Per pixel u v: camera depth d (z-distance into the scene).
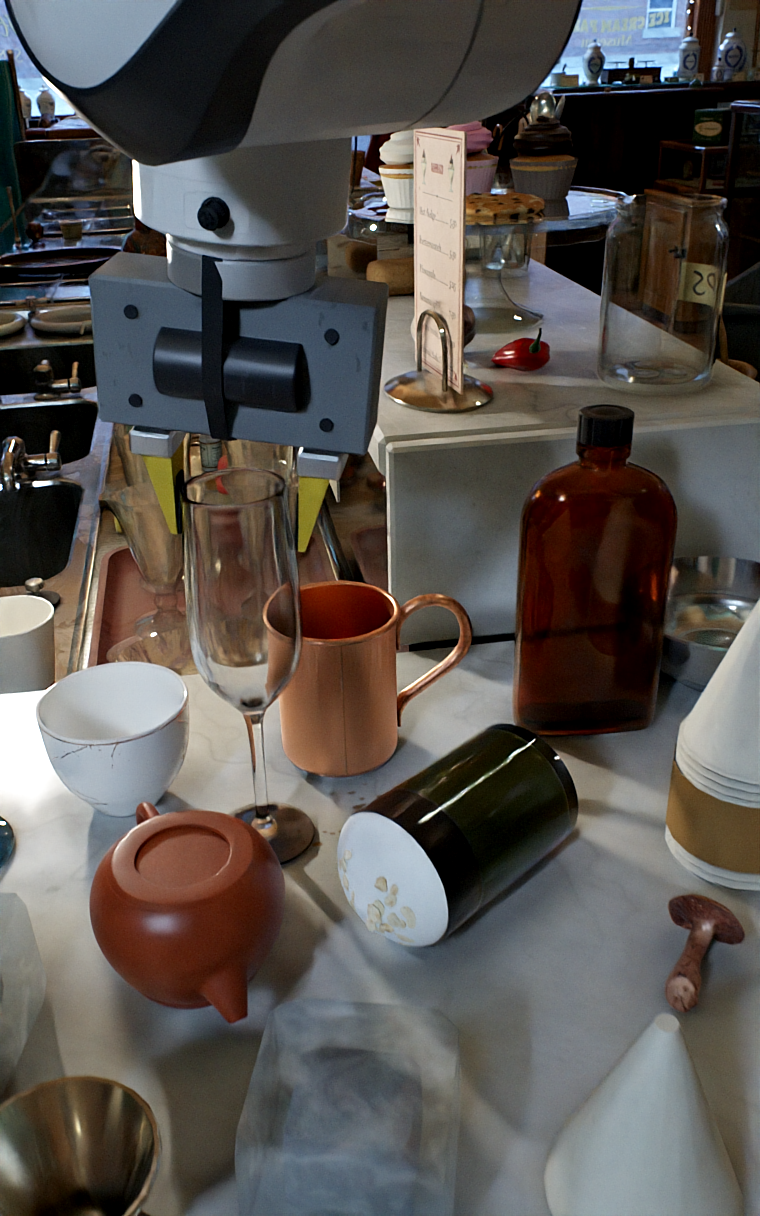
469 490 0.759
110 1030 0.499
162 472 0.509
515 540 0.783
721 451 0.775
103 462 1.566
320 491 0.501
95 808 0.629
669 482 0.780
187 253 0.431
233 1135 0.448
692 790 0.558
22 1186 0.381
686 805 0.566
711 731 0.546
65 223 3.389
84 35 0.266
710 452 0.774
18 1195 0.379
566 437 0.752
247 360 0.449
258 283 0.431
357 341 0.448
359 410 0.465
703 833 0.561
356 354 0.451
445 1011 0.502
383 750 0.667
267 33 0.251
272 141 0.314
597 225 5.696
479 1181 0.426
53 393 1.881
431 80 0.316
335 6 0.246
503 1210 0.416
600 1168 0.393
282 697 0.658
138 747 0.592
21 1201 0.380
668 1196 0.382
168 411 0.479
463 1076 0.470
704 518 0.799
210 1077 0.474
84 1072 0.479
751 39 7.670
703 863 0.572
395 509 0.756
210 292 0.433
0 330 2.298
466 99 0.335
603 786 0.651
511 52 0.326
